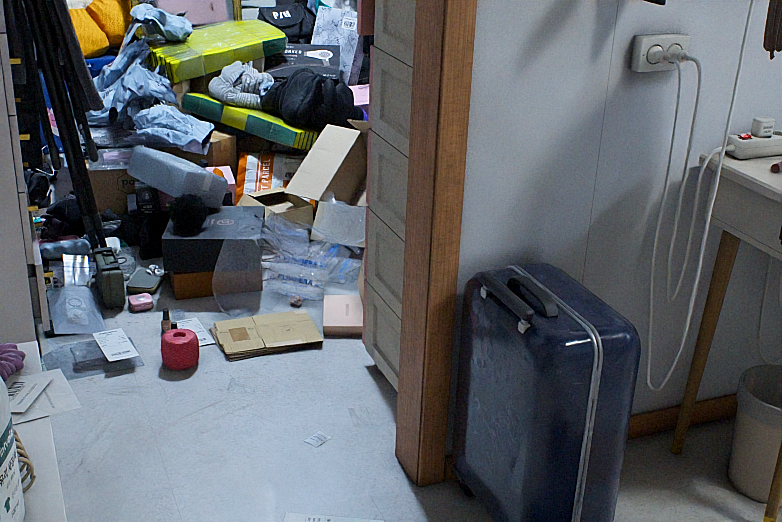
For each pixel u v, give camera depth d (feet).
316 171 11.373
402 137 7.299
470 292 6.375
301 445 7.617
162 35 13.025
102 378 8.412
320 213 11.019
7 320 8.511
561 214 6.737
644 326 7.456
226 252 9.722
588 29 6.237
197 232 9.782
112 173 11.604
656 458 7.628
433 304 6.583
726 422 8.131
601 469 6.086
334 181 11.342
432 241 6.400
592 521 6.246
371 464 7.425
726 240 6.906
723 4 6.556
